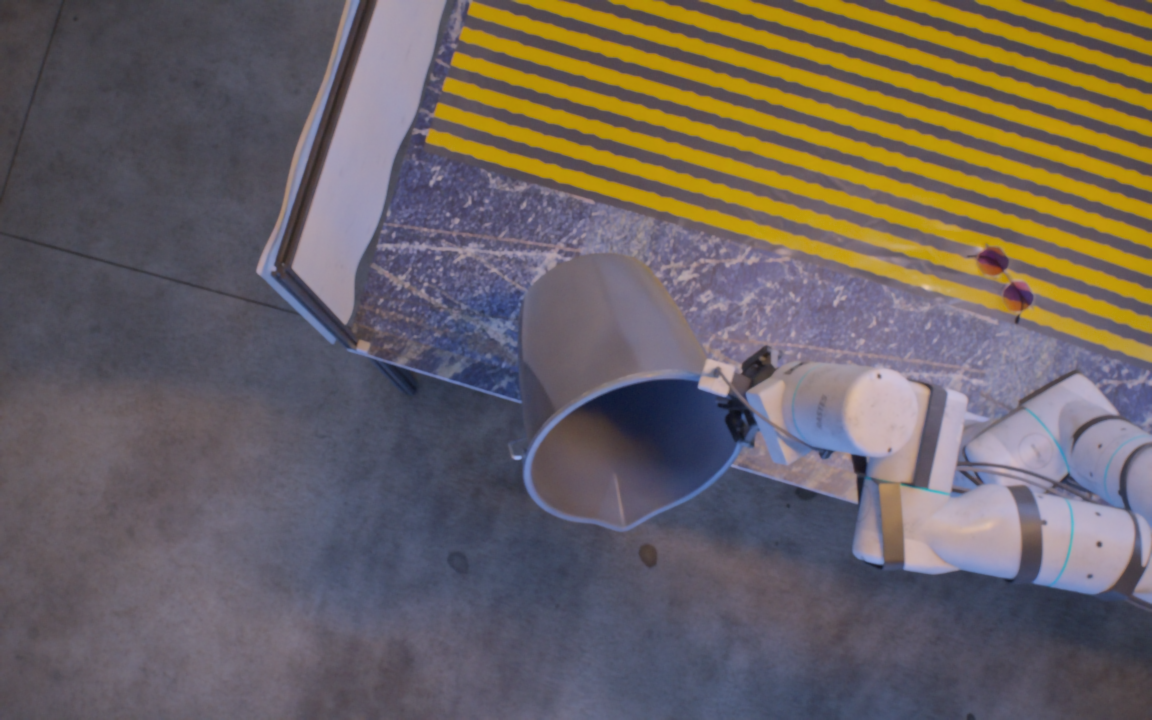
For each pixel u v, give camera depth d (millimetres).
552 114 2850
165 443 3570
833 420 1905
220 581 3533
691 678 3505
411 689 3503
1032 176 2835
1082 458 2254
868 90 2854
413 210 2831
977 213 2826
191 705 3500
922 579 3529
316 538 3544
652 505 2378
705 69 2859
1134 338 2799
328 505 3552
